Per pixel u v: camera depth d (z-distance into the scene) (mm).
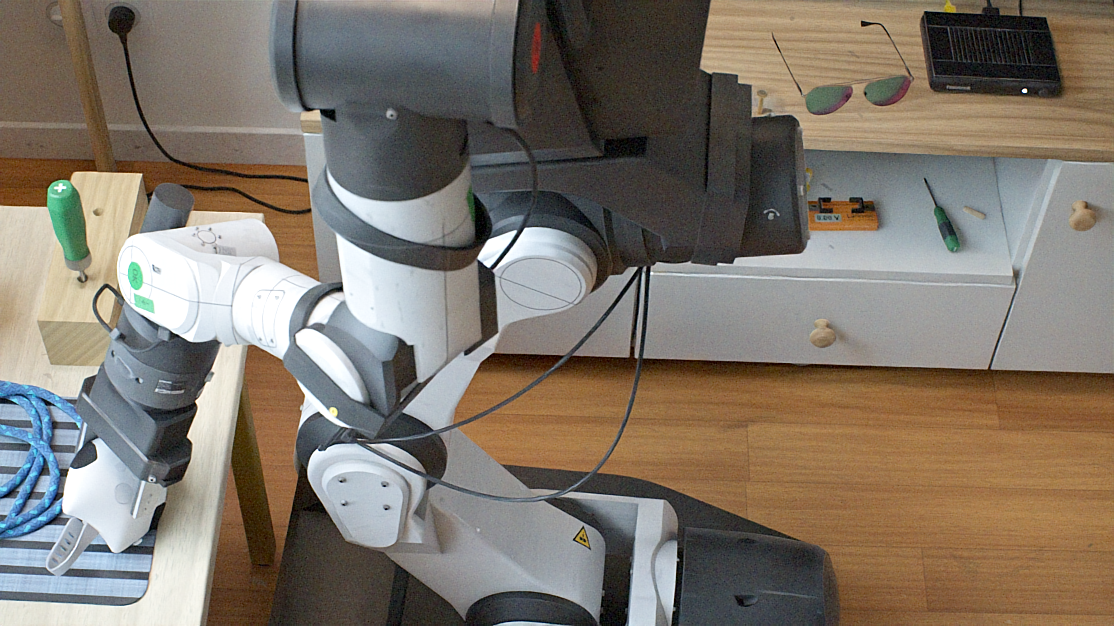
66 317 1721
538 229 1455
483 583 1933
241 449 2138
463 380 1653
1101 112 2186
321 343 1255
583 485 2237
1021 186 2313
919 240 2371
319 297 1360
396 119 1090
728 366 2565
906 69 2172
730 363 2568
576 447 2477
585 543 1996
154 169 2772
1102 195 2211
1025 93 2189
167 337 1437
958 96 2196
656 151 1397
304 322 1344
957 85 2182
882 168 2448
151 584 1627
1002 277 2342
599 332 2451
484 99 1066
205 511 1675
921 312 2399
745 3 2288
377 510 1745
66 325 1724
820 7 2287
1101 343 2441
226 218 1893
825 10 2284
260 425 2488
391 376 1228
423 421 1709
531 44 1071
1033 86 2180
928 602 2339
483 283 1256
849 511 2422
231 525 2389
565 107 1290
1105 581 2361
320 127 2158
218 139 2739
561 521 1986
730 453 2475
